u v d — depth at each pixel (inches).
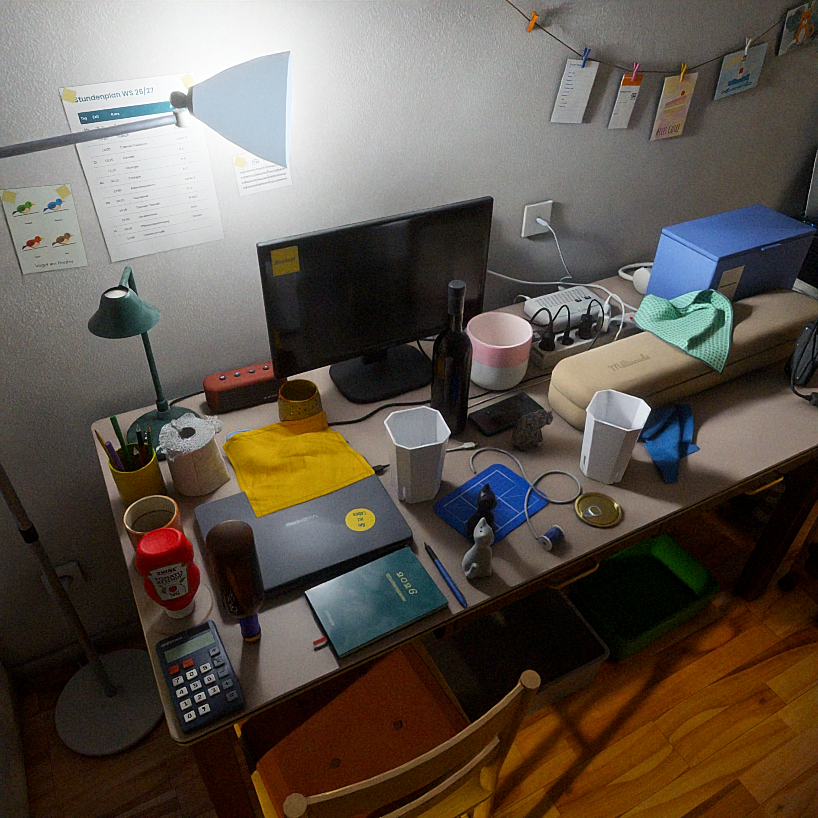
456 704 48.14
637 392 52.71
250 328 57.46
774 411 56.26
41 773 60.83
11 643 64.65
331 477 48.04
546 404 56.49
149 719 63.85
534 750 63.11
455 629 44.38
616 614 74.50
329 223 55.38
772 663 70.37
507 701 33.06
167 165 46.85
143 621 39.96
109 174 45.42
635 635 72.52
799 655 71.13
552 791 60.36
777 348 59.73
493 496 42.53
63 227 45.93
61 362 51.27
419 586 41.54
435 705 46.84
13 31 38.80
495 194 61.74
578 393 52.00
